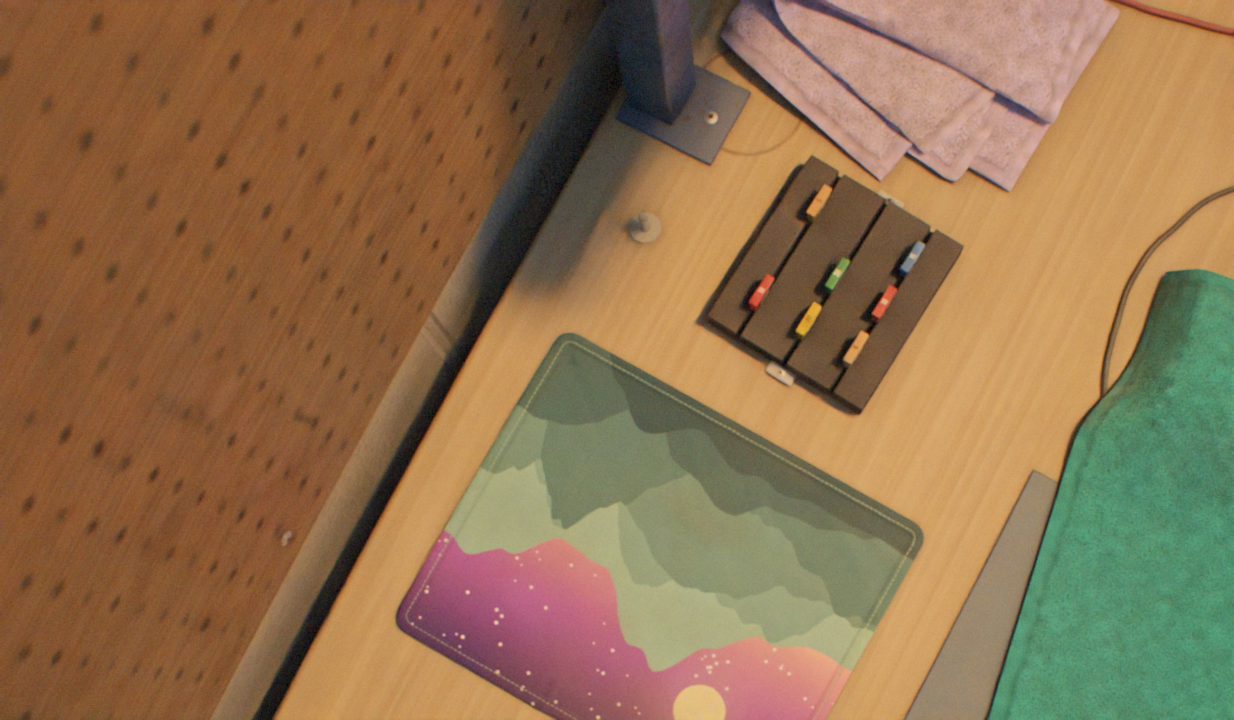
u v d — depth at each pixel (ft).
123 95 1.393
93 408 1.638
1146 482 2.828
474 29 2.094
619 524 2.859
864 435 2.876
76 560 1.772
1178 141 2.912
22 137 1.280
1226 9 2.931
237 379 1.953
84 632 1.885
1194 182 2.907
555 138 2.955
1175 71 2.922
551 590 2.851
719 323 2.842
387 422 2.873
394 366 2.491
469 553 2.857
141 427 1.767
